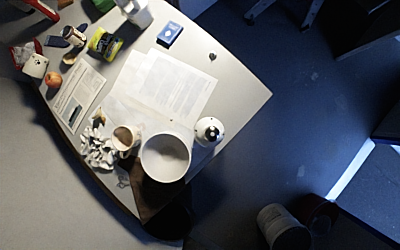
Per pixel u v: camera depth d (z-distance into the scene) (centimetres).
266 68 127.5
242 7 129.9
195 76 53.4
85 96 53.6
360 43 99.3
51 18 52.7
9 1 50.5
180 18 54.5
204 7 120.7
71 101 53.7
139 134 49.0
